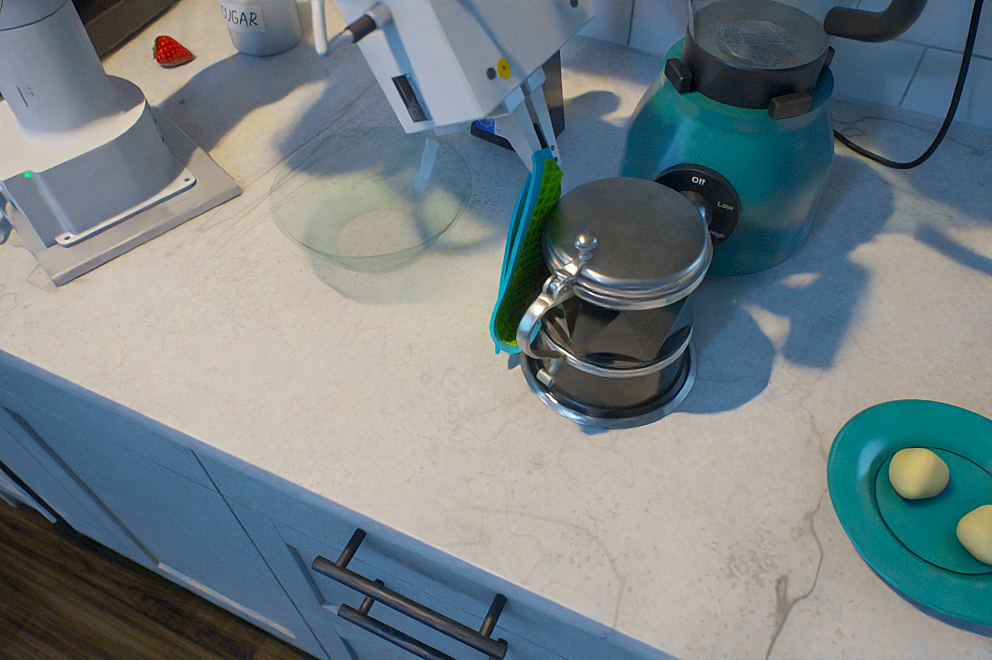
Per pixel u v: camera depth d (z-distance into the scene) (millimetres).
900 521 487
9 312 616
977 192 702
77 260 637
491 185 714
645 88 816
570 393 543
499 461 524
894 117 779
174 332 601
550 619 567
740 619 454
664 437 535
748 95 528
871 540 471
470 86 373
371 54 395
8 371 734
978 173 720
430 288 630
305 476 518
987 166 726
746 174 550
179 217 676
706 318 606
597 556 480
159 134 683
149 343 594
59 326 606
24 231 660
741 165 548
